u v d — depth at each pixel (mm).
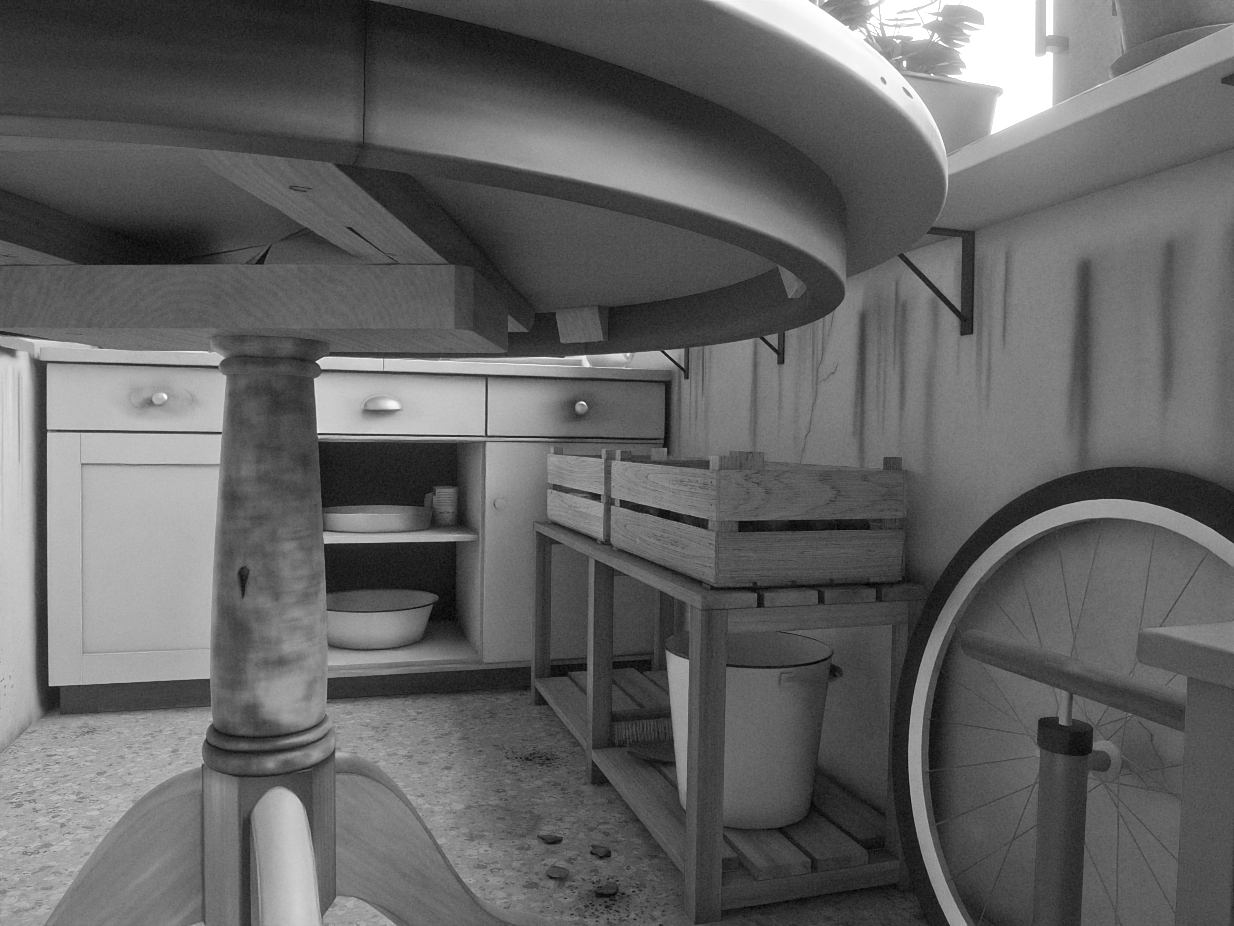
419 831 908
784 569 1281
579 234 724
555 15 347
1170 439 971
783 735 1361
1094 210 1072
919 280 1404
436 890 931
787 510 1279
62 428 2019
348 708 2193
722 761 1234
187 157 531
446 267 671
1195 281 942
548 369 2318
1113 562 1044
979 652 819
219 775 743
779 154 483
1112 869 1037
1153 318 993
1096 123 839
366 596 2661
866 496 1316
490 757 1874
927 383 1384
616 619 2418
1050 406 1141
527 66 367
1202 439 934
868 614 1294
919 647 1259
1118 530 1037
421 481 2769
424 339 744
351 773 835
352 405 2203
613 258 819
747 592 1250
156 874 770
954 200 1121
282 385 745
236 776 732
